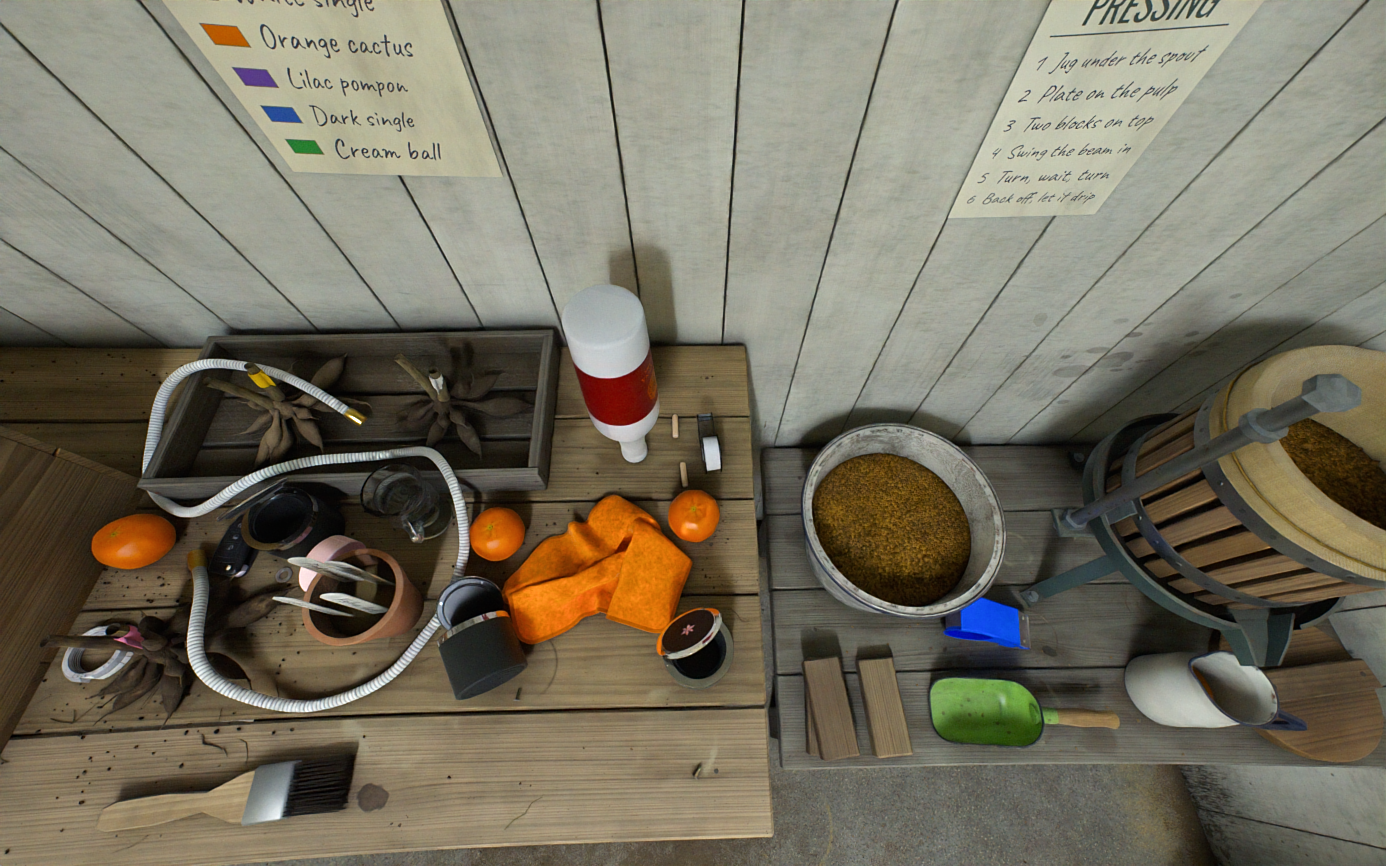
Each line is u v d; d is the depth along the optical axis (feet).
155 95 1.630
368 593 1.915
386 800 1.840
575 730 1.941
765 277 2.329
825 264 2.268
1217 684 2.951
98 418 2.444
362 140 1.732
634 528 2.141
